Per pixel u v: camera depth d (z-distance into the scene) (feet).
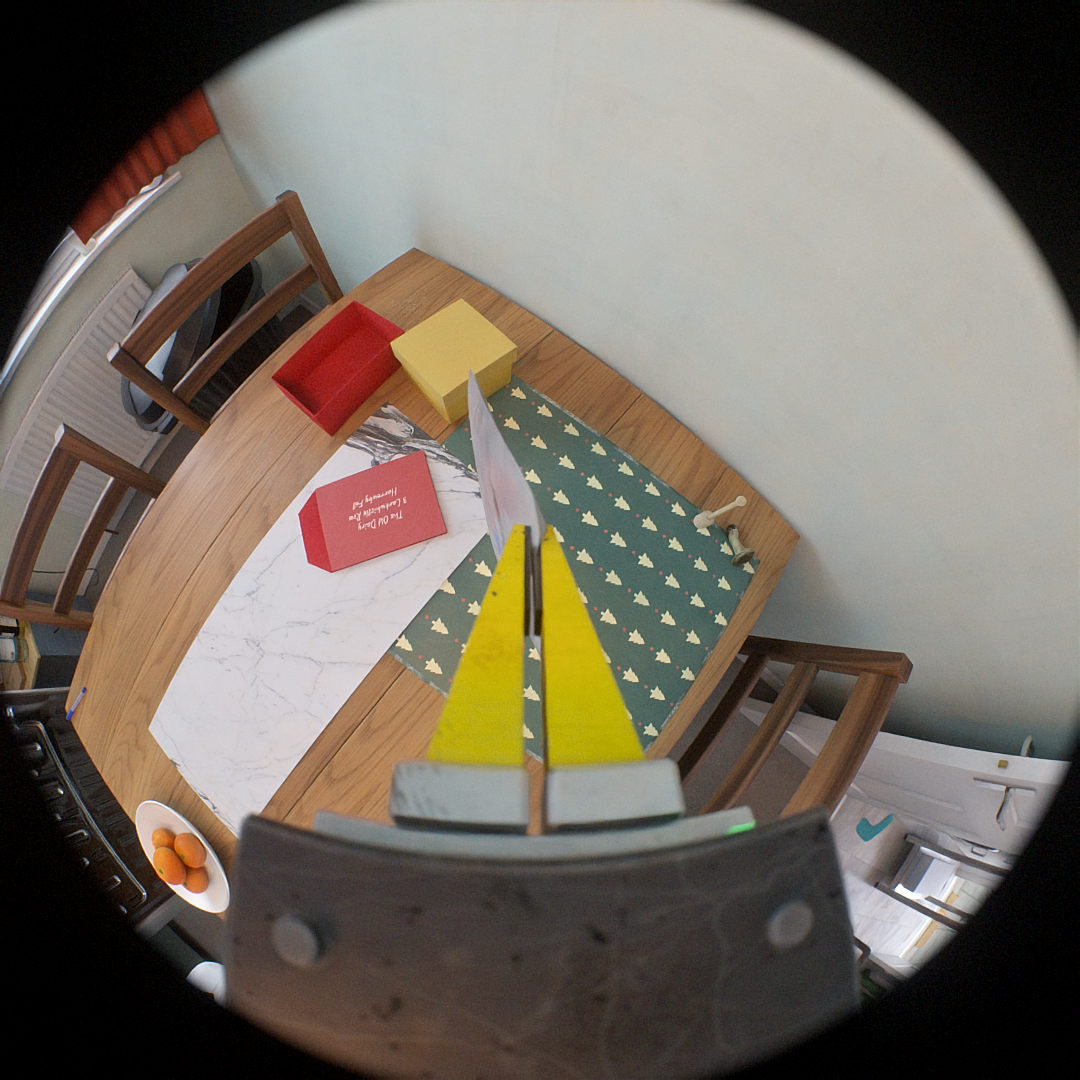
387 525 1.513
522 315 1.819
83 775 1.256
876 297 0.721
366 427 1.602
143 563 1.326
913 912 3.368
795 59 0.278
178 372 1.971
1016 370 0.461
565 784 0.186
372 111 1.022
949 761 1.211
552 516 1.627
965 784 1.137
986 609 1.029
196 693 1.257
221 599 1.368
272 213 1.256
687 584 1.640
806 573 2.066
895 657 1.150
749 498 1.765
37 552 0.878
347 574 1.474
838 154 0.457
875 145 0.360
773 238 0.819
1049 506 0.543
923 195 0.372
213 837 1.097
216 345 1.552
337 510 1.498
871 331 0.818
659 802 0.178
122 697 1.152
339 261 2.680
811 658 1.612
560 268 1.513
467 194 1.367
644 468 1.721
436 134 1.079
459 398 1.494
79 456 1.008
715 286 1.120
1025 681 0.913
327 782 1.290
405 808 0.166
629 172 0.909
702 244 1.006
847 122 0.358
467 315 1.478
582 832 0.173
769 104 0.449
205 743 1.212
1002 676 1.076
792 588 2.306
